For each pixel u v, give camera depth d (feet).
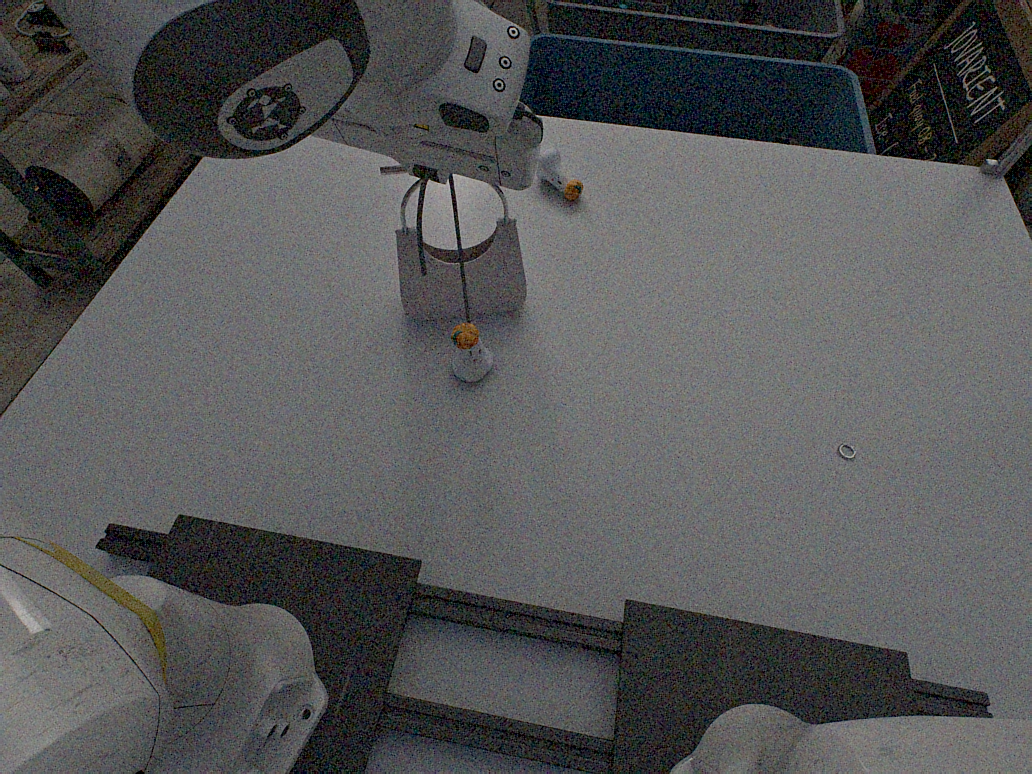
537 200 3.182
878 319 2.743
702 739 1.692
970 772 0.625
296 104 0.846
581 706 1.848
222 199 3.157
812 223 3.105
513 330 2.682
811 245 3.012
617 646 1.855
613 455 2.336
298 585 1.929
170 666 1.076
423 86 1.047
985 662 1.931
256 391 2.483
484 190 3.223
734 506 2.222
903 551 2.134
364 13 0.845
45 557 0.870
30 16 5.631
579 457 2.329
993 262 2.959
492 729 1.740
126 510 2.187
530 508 2.209
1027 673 1.915
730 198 3.209
